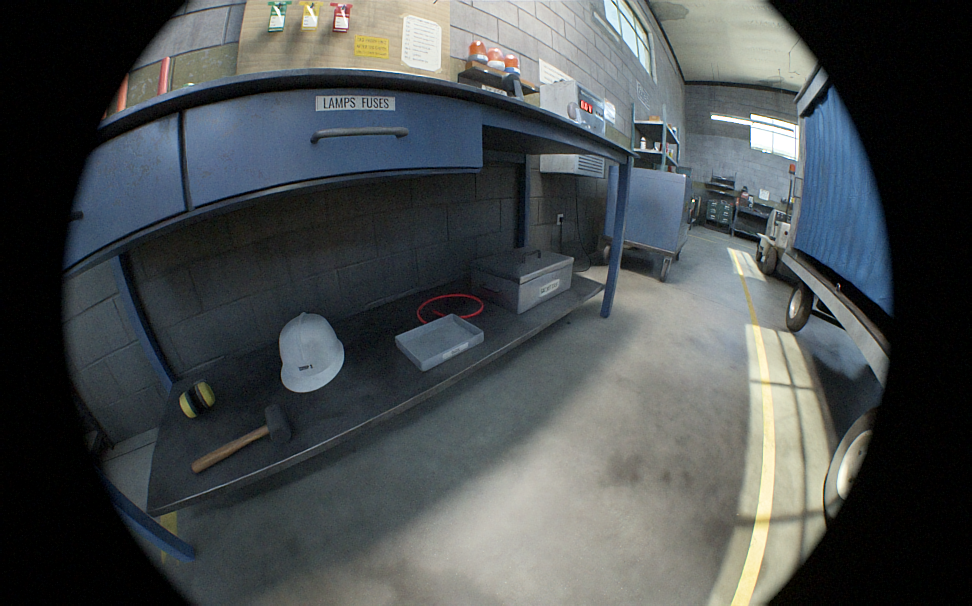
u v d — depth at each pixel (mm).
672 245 1740
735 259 2865
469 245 1498
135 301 424
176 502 234
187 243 568
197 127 168
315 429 541
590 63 1694
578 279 1420
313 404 615
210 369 678
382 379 727
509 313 1080
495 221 1572
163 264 511
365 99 313
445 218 1330
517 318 1042
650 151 2534
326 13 535
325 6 513
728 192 5377
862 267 288
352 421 579
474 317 1055
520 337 922
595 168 1663
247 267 768
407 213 1176
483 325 999
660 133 2706
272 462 430
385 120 349
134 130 95
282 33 479
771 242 2097
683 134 5481
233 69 443
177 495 250
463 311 1103
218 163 211
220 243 666
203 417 484
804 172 847
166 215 178
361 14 620
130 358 433
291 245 870
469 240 1485
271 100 225
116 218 116
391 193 1089
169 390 552
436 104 393
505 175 1500
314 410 596
